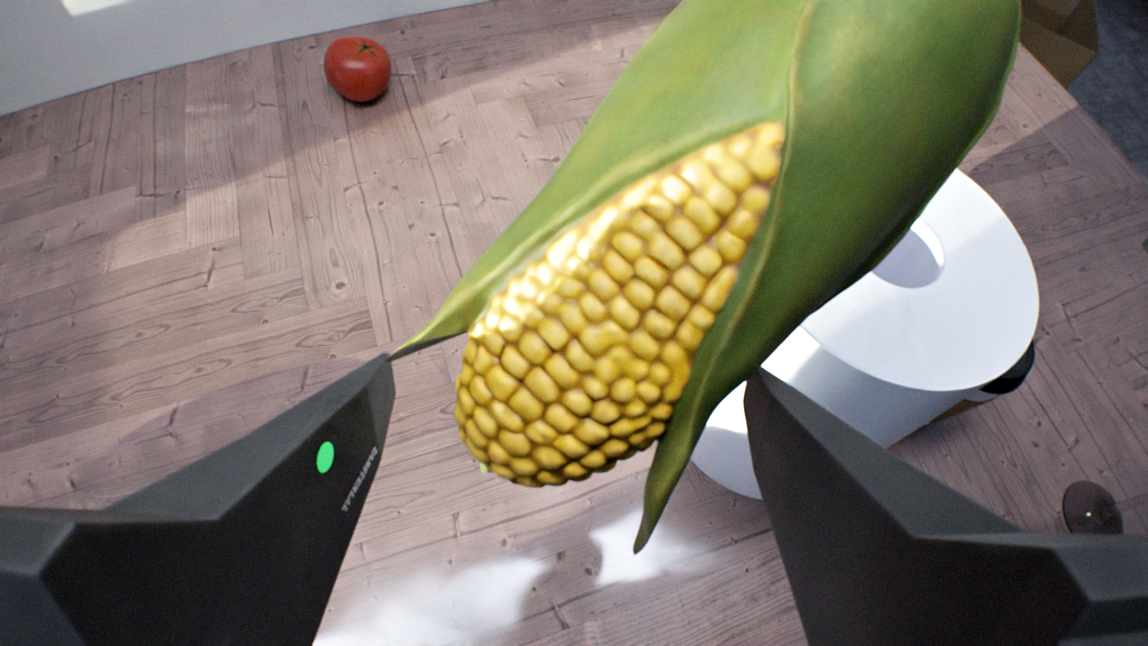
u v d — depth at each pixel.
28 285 0.476
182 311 0.474
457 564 0.401
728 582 0.406
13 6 0.486
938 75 0.089
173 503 0.074
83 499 0.399
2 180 0.527
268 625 0.084
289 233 0.516
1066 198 0.604
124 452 0.417
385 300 0.491
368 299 0.490
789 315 0.096
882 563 0.078
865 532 0.082
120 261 0.492
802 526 0.100
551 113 0.601
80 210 0.515
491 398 0.101
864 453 0.091
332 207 0.531
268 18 0.606
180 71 0.606
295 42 0.634
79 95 0.585
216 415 0.436
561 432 0.099
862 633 0.083
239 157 0.553
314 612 0.097
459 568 0.400
